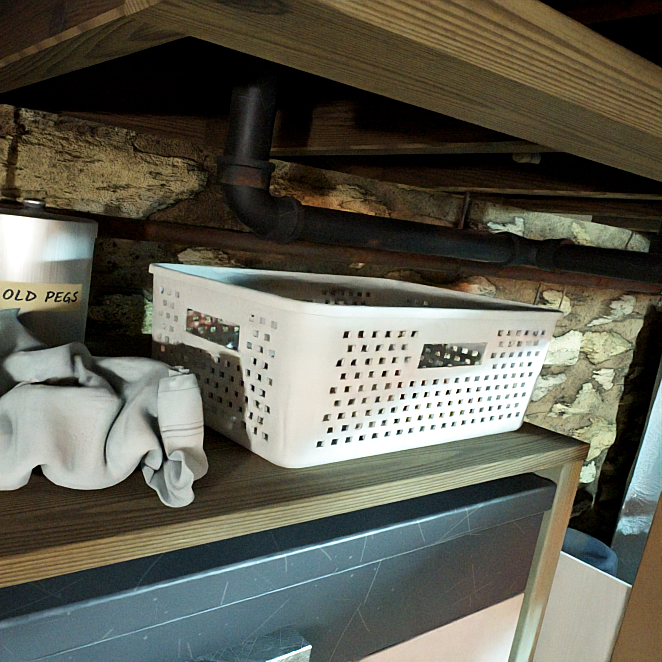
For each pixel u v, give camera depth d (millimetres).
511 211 1549
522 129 400
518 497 643
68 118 902
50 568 362
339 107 885
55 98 1000
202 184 1043
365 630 554
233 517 432
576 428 2007
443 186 1295
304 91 944
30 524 383
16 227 633
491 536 638
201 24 264
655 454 2128
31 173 888
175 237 919
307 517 474
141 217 1004
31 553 354
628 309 1984
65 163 912
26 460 389
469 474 583
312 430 513
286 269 1208
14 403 419
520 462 630
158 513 418
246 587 454
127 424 423
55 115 889
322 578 505
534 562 712
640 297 2054
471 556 626
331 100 898
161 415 430
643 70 343
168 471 442
